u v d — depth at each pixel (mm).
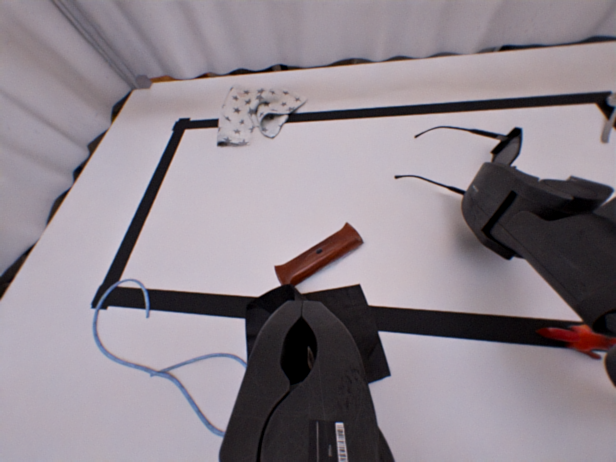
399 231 349
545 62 471
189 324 328
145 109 587
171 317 336
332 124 472
